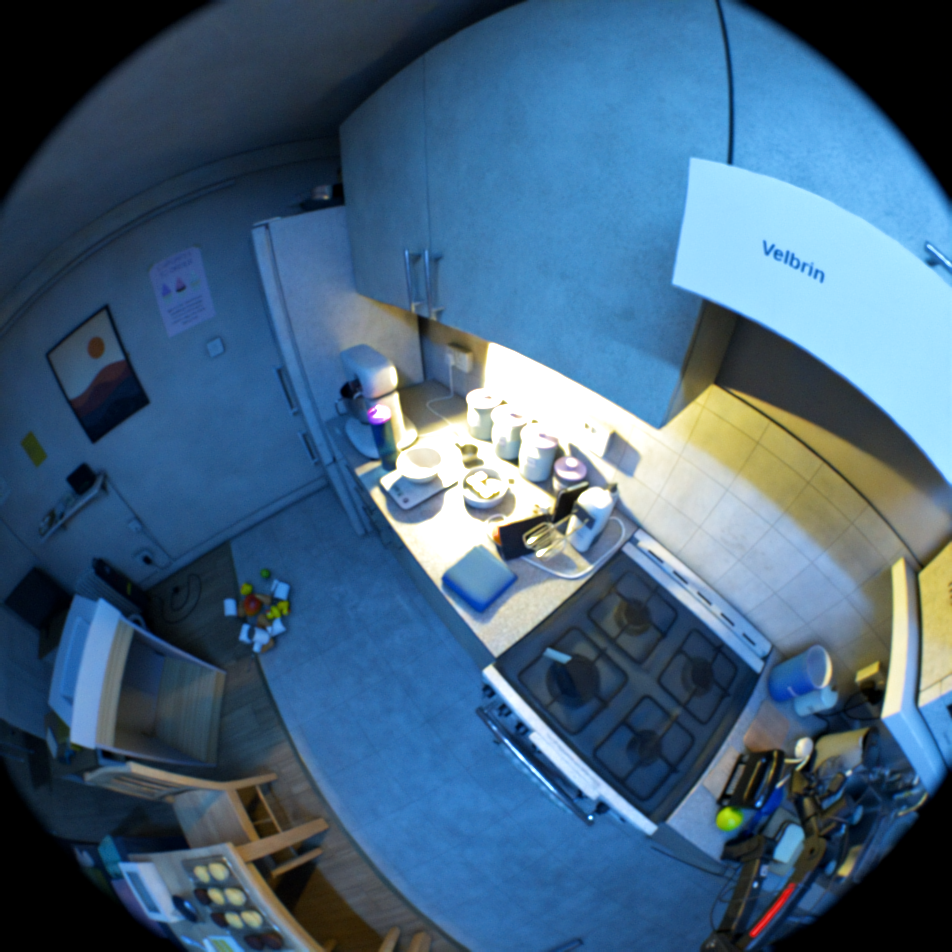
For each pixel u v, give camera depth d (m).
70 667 0.407
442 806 0.921
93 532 1.040
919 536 0.171
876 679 0.224
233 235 0.934
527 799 0.940
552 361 0.508
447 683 1.362
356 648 1.469
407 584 1.748
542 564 0.830
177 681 1.067
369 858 0.678
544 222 0.362
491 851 0.748
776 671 0.495
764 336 0.393
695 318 0.281
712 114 0.097
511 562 0.837
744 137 0.094
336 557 1.861
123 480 1.133
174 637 1.328
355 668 1.392
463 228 0.487
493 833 0.819
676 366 0.334
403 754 1.099
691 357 0.330
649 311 0.325
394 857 0.701
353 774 1.000
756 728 0.426
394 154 0.478
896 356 0.059
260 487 1.916
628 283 0.326
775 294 0.122
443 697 1.311
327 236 0.842
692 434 0.633
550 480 1.048
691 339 0.300
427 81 0.270
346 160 0.625
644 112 0.148
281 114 0.431
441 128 0.350
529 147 0.285
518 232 0.407
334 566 1.815
